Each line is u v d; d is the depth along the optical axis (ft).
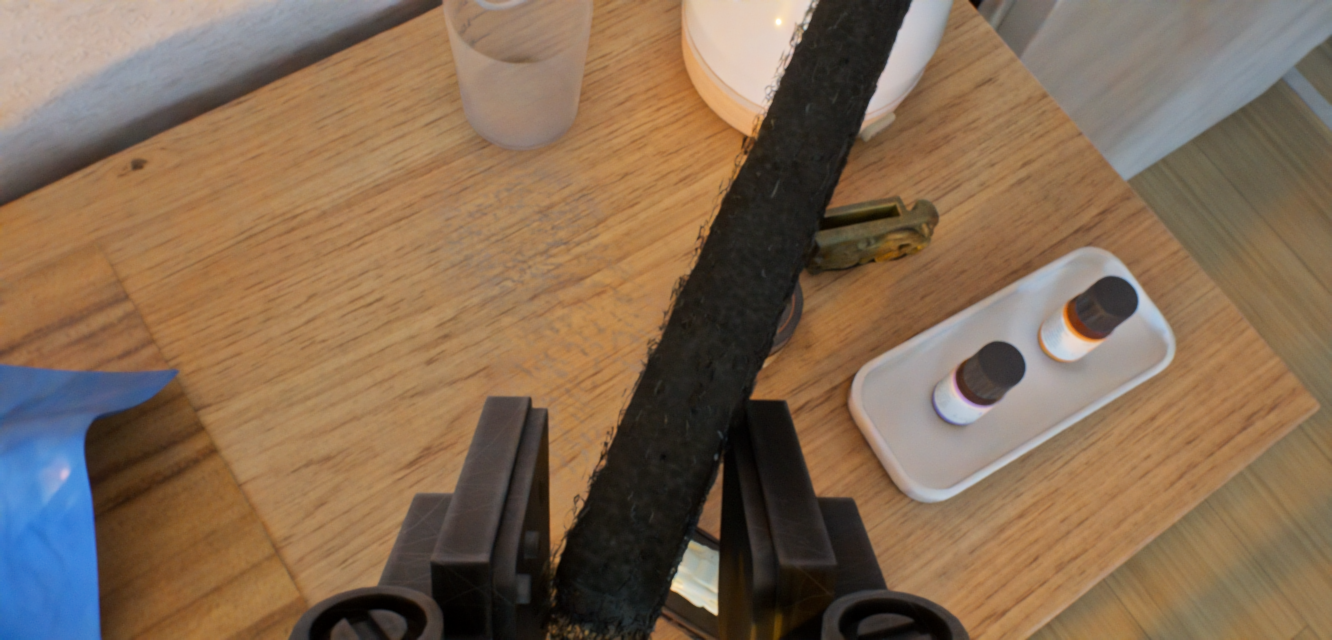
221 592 1.554
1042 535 1.728
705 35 1.764
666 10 2.005
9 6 1.511
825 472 1.724
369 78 1.883
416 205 1.808
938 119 1.987
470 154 1.853
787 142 0.435
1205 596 4.667
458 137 1.862
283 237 1.761
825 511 0.398
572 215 1.834
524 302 1.769
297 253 1.754
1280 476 4.907
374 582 1.587
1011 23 2.323
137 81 1.773
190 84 1.851
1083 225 1.942
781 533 0.330
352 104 1.862
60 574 1.444
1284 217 5.411
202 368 1.670
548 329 1.757
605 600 0.363
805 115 0.442
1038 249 1.914
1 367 1.627
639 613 0.366
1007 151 1.980
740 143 1.922
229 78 1.896
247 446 1.636
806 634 0.322
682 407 0.385
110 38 1.665
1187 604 4.645
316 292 1.735
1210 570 4.711
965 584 1.686
